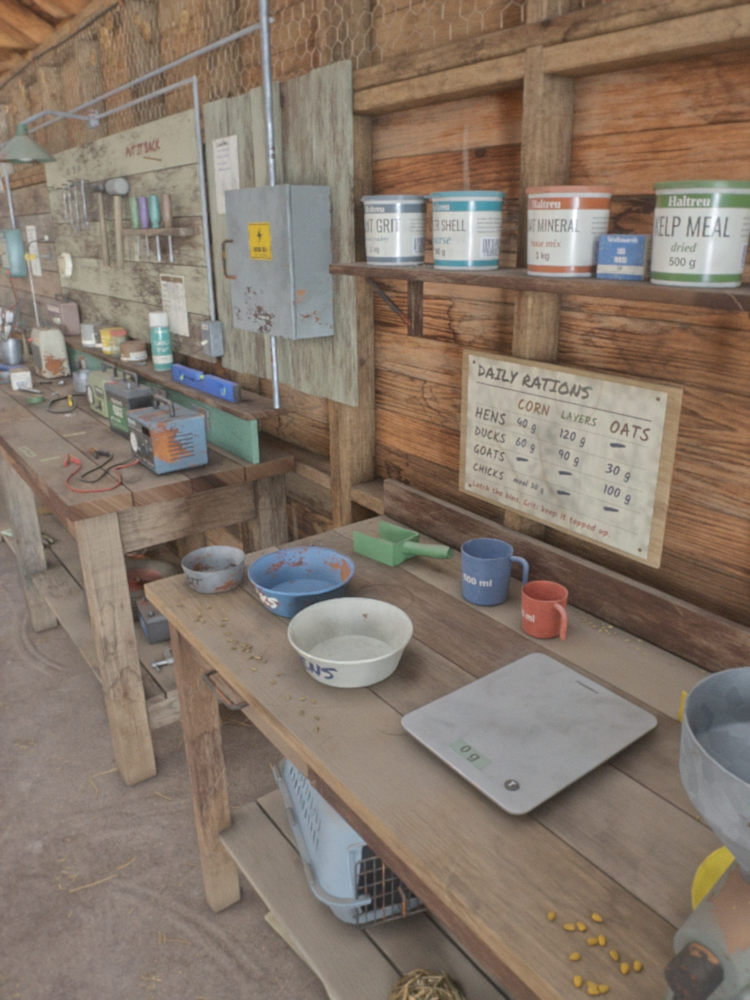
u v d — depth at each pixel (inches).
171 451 77.09
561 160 49.79
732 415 45.25
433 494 70.98
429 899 34.93
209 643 49.40
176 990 60.84
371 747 39.41
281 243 66.36
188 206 90.69
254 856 62.95
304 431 88.20
